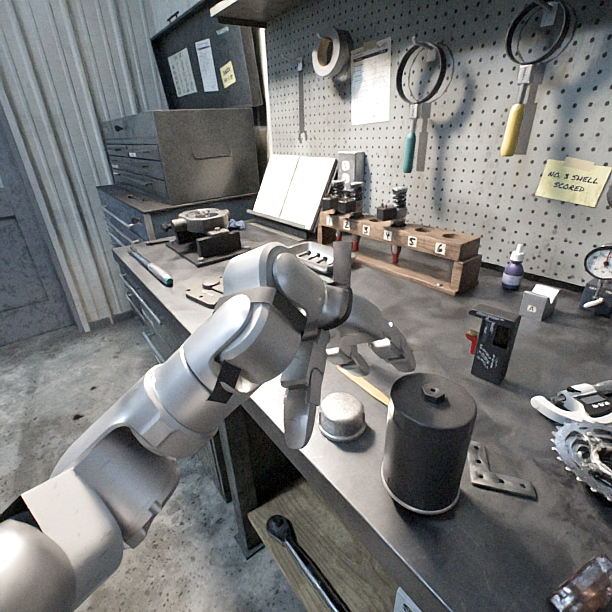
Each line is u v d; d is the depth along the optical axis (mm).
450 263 969
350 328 301
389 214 871
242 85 1569
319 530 1029
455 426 294
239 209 1607
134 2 2110
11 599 148
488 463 406
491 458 412
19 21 1855
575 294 767
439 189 952
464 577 307
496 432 445
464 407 312
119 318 2661
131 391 235
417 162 981
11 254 2302
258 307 225
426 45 837
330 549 981
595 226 706
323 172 1210
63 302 2561
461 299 774
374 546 355
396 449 331
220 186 1531
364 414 450
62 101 2066
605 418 430
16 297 2395
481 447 421
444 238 791
